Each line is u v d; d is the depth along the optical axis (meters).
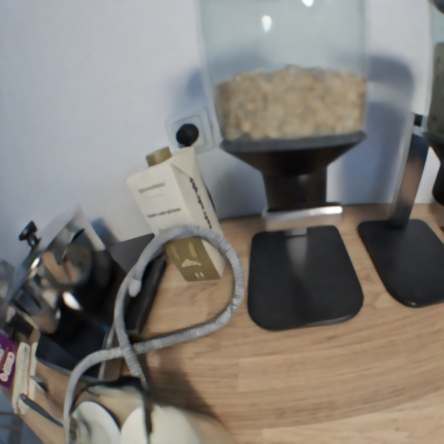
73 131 0.158
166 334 0.244
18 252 0.257
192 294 0.288
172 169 0.167
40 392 0.127
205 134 0.274
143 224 0.392
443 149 0.139
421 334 0.225
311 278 0.280
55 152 0.160
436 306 0.249
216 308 0.270
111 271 0.253
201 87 0.212
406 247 0.313
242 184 0.370
